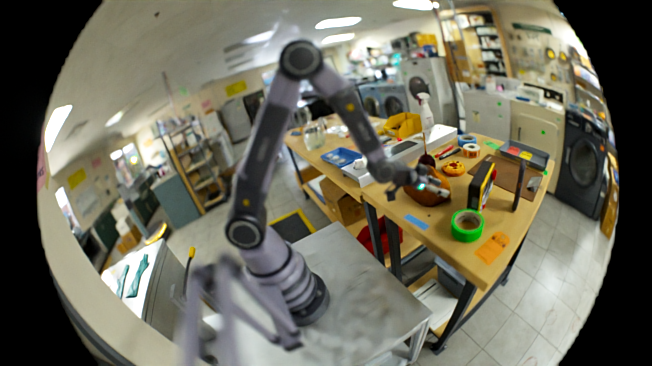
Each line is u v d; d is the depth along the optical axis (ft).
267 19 9.379
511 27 6.746
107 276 2.210
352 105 1.249
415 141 3.496
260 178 1.289
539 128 3.918
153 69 7.592
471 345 2.361
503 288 3.012
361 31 20.293
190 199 9.898
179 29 5.379
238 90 26.668
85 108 4.041
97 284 0.739
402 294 1.785
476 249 1.386
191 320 0.409
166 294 2.277
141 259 2.548
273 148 1.245
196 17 5.256
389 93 11.063
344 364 1.302
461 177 2.278
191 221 10.276
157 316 1.737
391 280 1.975
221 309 0.429
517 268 3.175
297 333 1.044
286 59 1.016
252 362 1.414
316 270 2.391
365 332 1.547
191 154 11.576
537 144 4.231
